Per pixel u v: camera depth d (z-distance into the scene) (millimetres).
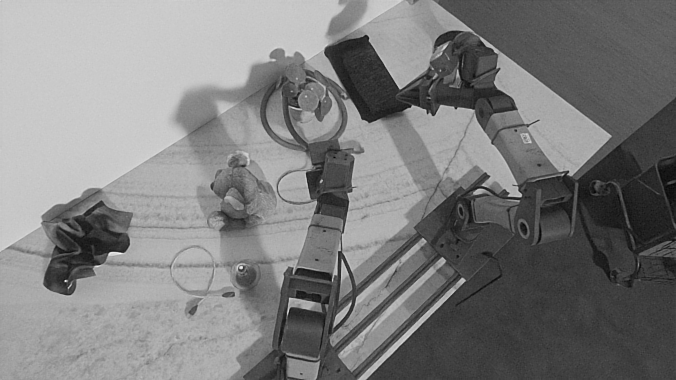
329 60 1411
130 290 1061
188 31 1002
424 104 997
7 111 841
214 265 1092
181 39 1004
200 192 1187
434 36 1486
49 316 1026
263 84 1345
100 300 1047
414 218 1178
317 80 1306
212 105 1249
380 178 1229
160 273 1083
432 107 969
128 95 1015
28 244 1102
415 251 1136
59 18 783
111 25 861
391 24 1503
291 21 1223
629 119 1618
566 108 1369
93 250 1045
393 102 1335
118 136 1086
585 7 1503
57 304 1039
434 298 1066
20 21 742
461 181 1235
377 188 1214
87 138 1023
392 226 1165
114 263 1089
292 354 671
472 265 1098
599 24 1499
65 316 1028
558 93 1795
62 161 1021
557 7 1581
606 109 1668
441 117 1334
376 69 1388
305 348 622
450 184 1230
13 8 721
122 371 980
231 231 1140
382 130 1303
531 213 743
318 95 1178
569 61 1671
